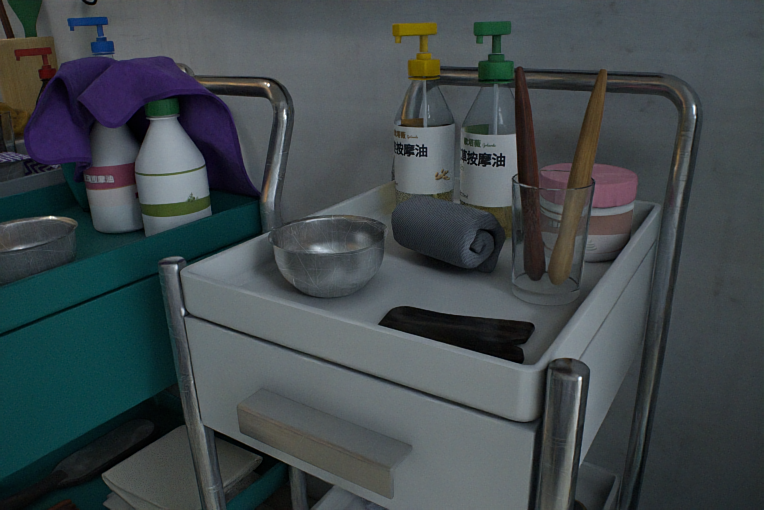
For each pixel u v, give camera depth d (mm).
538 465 351
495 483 355
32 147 560
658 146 661
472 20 733
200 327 465
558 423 314
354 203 634
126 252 517
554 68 697
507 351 383
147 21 1057
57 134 570
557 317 437
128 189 627
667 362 731
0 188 753
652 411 650
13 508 697
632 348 586
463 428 355
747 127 606
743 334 671
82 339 498
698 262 675
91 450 803
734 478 727
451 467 370
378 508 700
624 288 496
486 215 489
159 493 697
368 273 468
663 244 586
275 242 491
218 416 491
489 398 335
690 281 686
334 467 389
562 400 309
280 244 502
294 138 951
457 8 739
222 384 473
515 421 339
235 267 505
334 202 946
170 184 576
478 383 336
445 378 348
